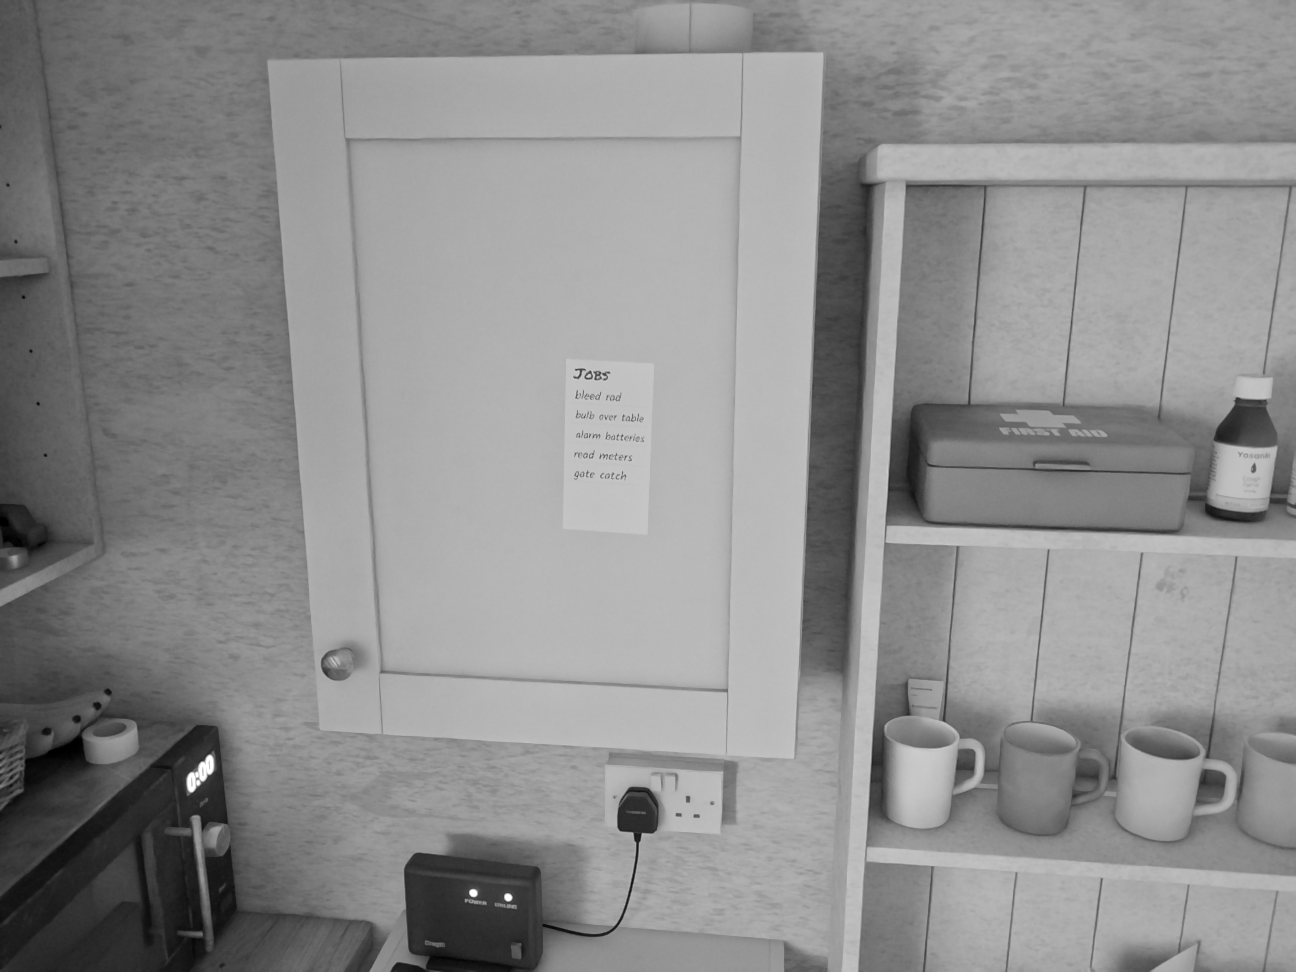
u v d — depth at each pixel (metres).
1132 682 1.240
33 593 1.423
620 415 1.056
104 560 1.398
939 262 1.152
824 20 1.137
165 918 1.302
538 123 0.990
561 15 1.167
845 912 1.151
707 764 1.351
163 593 1.400
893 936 1.358
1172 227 1.115
